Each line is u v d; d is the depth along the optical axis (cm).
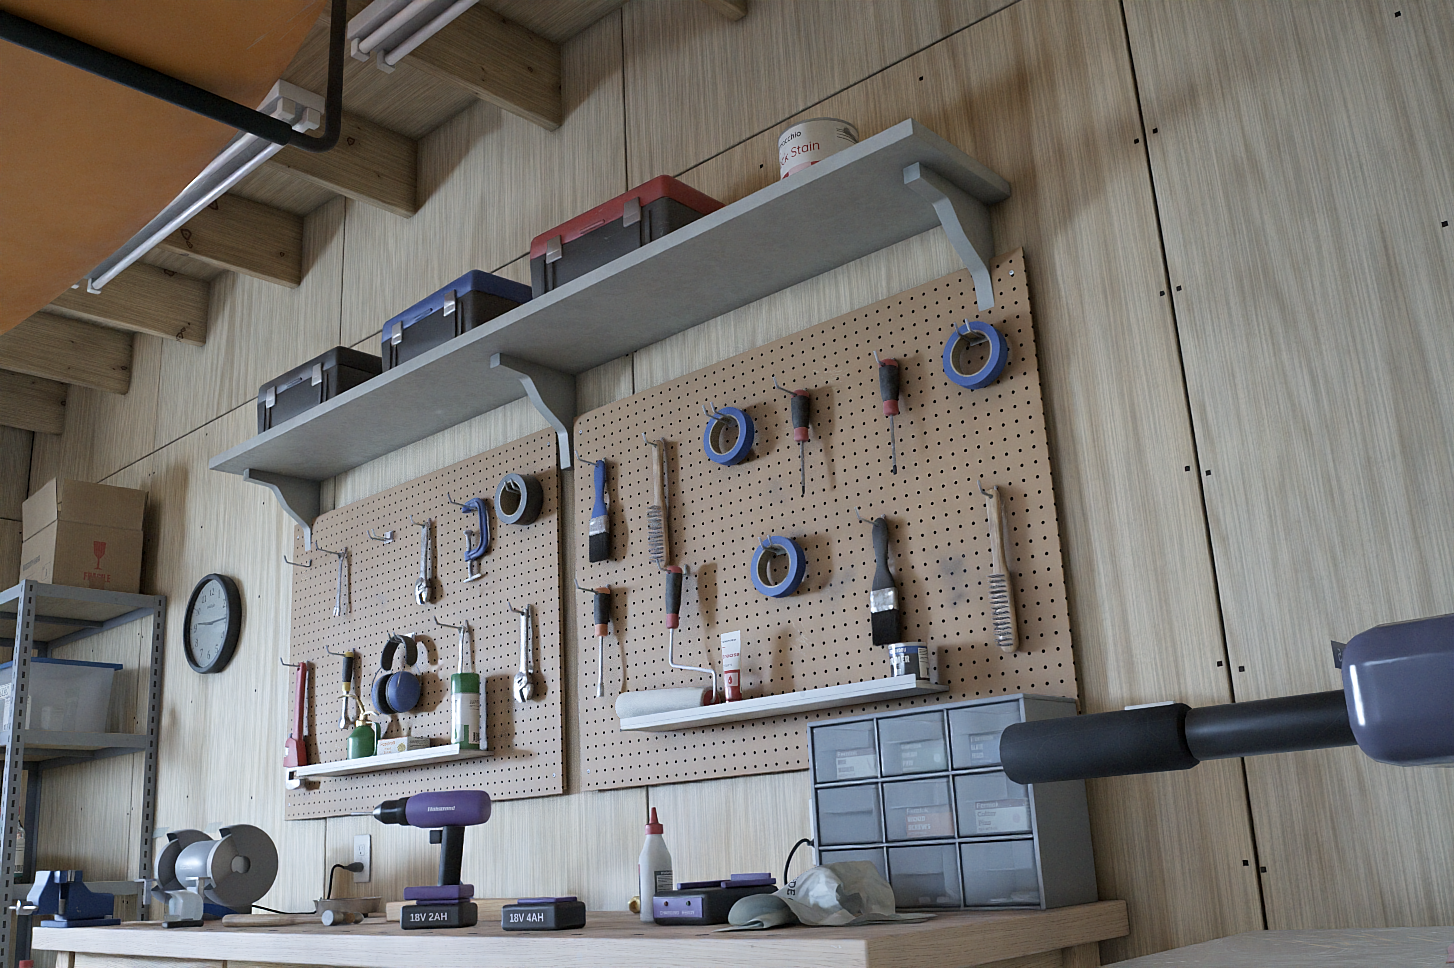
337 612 339.1
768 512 246.6
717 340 267.3
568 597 285.1
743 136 272.5
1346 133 186.2
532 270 271.8
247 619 381.6
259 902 351.2
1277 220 191.2
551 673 281.0
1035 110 223.8
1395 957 124.0
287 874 343.8
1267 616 182.5
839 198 221.9
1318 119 189.4
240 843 303.0
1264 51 196.9
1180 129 204.5
